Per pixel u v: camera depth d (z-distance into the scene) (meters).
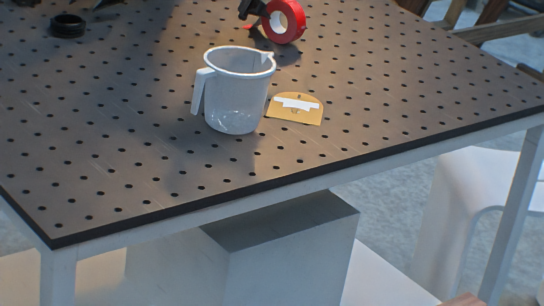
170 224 1.657
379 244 3.299
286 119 1.939
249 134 1.869
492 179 2.681
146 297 2.508
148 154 1.756
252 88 1.799
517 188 2.342
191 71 2.069
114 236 1.592
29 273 2.524
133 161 1.728
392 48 2.326
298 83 2.090
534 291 3.181
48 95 1.894
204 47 2.182
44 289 1.586
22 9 2.234
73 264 1.565
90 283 2.527
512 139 4.107
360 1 2.569
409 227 3.414
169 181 1.689
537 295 3.135
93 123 1.829
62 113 1.840
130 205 1.609
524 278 3.238
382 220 3.430
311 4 2.500
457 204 2.675
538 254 3.375
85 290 2.500
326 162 1.819
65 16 2.170
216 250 2.223
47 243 1.516
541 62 4.897
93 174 1.674
